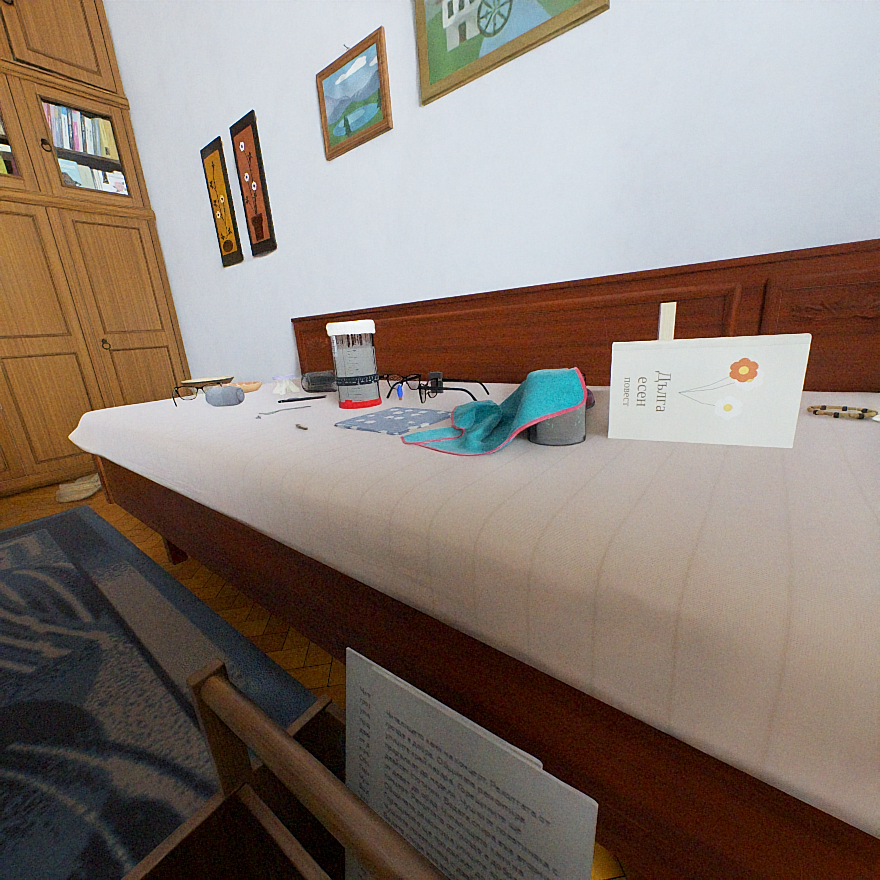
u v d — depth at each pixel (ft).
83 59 6.856
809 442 1.601
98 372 7.505
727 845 0.973
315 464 1.800
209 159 6.283
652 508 1.144
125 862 1.801
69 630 3.359
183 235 7.599
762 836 0.915
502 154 3.582
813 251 2.419
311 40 4.570
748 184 2.653
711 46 2.595
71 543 4.926
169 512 3.173
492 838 1.037
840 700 0.698
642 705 0.938
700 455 1.547
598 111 3.060
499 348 3.910
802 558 0.871
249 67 5.314
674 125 2.808
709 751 0.864
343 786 0.836
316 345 5.658
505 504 1.248
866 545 0.900
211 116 6.104
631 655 0.922
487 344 3.981
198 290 7.788
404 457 1.782
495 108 3.519
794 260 2.496
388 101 4.114
